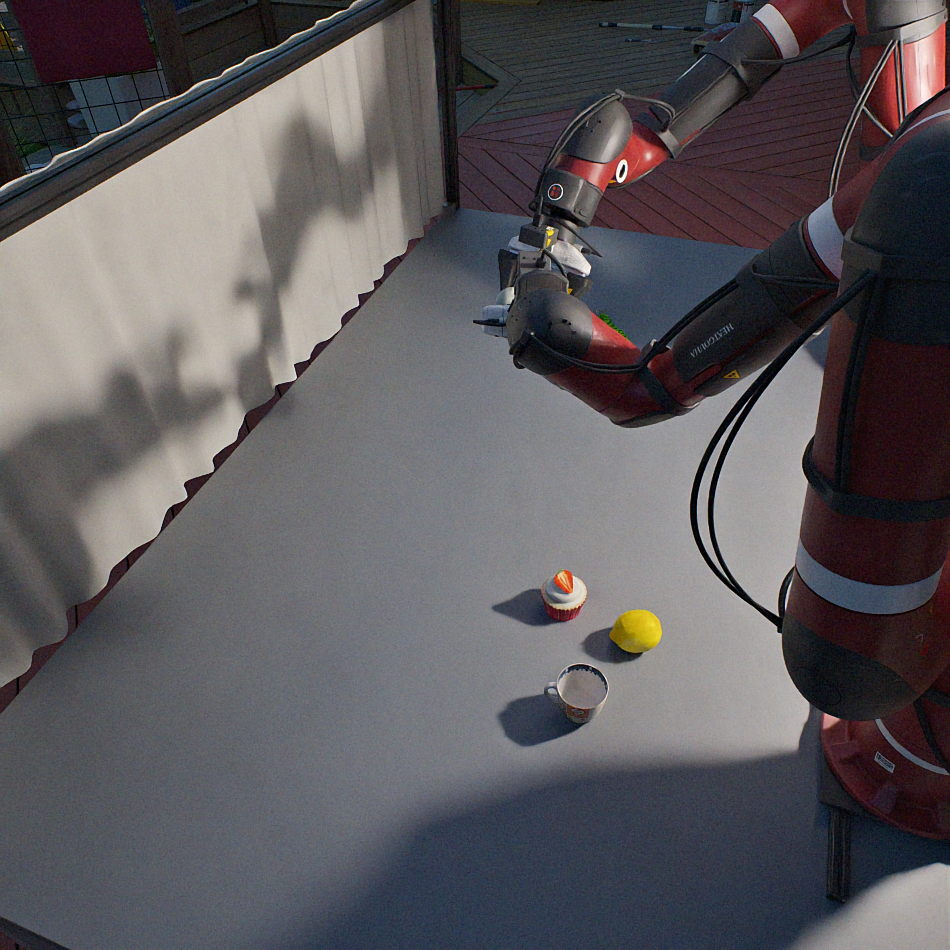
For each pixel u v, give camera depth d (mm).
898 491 530
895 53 988
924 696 819
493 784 971
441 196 2138
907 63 999
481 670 1091
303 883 890
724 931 845
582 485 1360
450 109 1988
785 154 4257
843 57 5534
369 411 1525
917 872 885
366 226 1798
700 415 1495
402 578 1215
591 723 1028
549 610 1144
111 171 992
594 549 1251
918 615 601
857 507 546
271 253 1466
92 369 1100
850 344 509
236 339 1425
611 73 5370
